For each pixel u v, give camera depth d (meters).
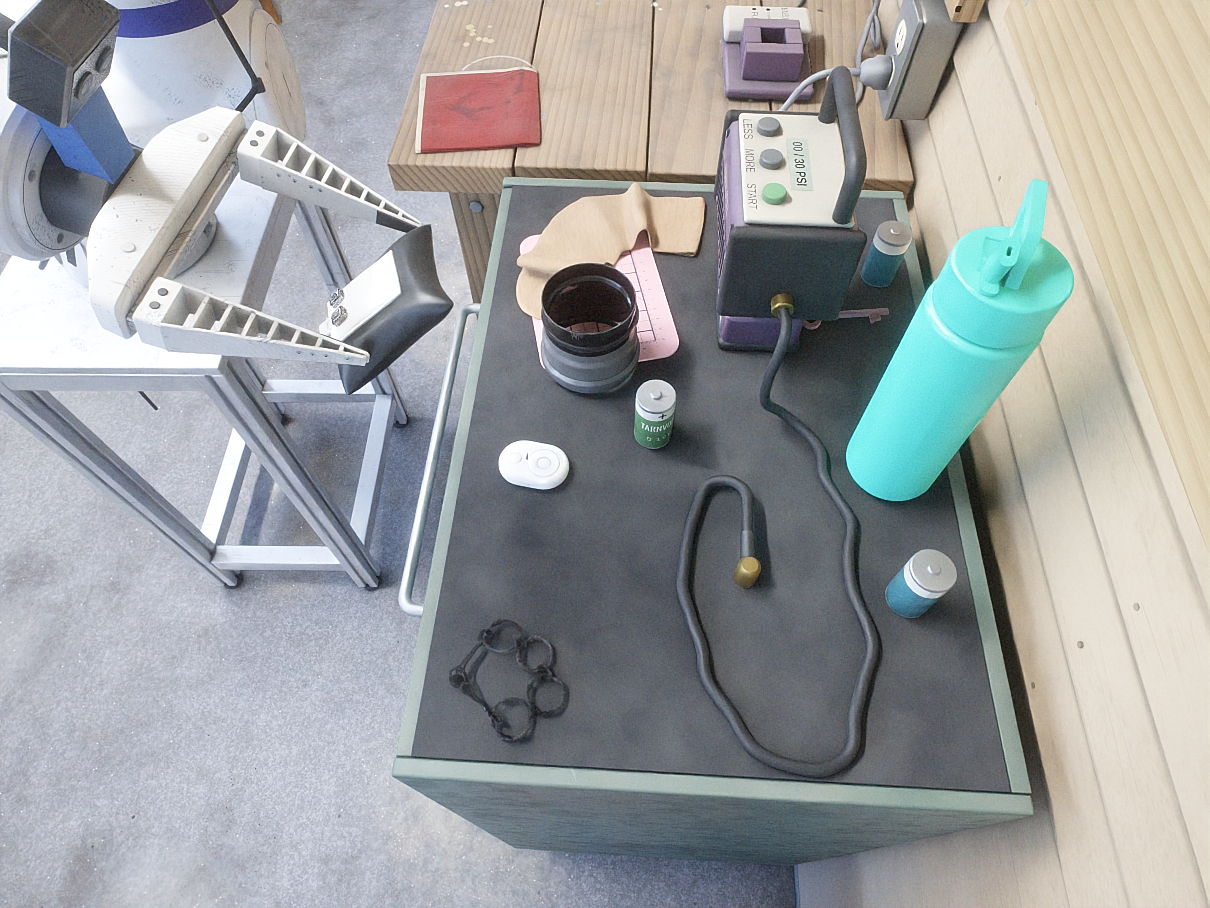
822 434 0.661
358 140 2.296
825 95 0.585
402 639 1.502
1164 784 0.441
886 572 0.594
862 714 0.539
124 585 1.561
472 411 0.674
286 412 1.782
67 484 1.684
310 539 1.613
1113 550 0.488
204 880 1.287
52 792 1.358
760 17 0.960
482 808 0.669
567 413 0.672
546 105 0.932
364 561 1.453
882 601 0.582
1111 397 0.505
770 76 0.922
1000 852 0.620
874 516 0.620
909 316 0.730
